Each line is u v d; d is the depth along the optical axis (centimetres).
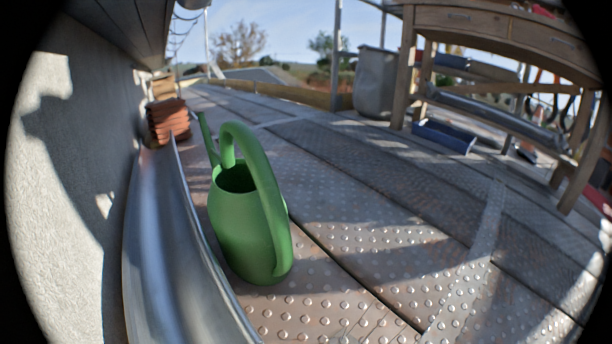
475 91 103.9
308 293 36.1
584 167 37.9
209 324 24.7
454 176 76.3
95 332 12.6
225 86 341.8
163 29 57.4
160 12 37.9
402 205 60.0
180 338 21.7
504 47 60.1
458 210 57.2
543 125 154.0
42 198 11.6
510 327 23.3
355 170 77.0
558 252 35.2
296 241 47.4
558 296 23.5
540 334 18.5
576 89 44.5
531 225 48.1
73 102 22.6
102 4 17.9
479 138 125.6
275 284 37.4
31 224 8.5
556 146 53.9
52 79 13.7
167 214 45.8
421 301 33.3
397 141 106.8
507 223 50.2
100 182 33.3
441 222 52.7
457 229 49.9
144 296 23.8
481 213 55.4
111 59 49.9
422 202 60.9
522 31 43.8
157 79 179.7
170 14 39.7
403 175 75.2
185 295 28.7
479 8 53.8
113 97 53.3
